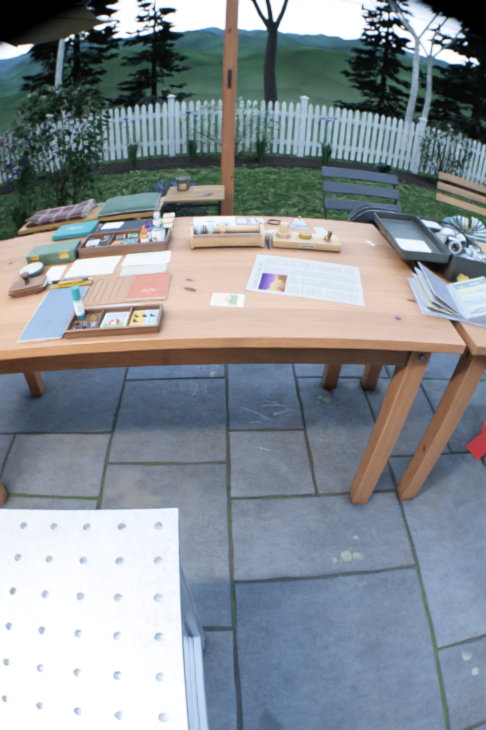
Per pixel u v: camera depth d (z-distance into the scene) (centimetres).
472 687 91.8
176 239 113.8
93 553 48.3
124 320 81.7
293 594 117.2
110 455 150.7
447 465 152.4
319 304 89.2
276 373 185.5
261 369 187.1
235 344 80.7
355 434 162.2
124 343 78.5
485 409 175.8
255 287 93.2
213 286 93.1
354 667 100.5
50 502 134.7
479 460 154.3
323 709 91.8
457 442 160.8
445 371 193.5
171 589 45.8
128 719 34.2
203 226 107.7
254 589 118.1
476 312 88.6
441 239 108.3
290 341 80.8
